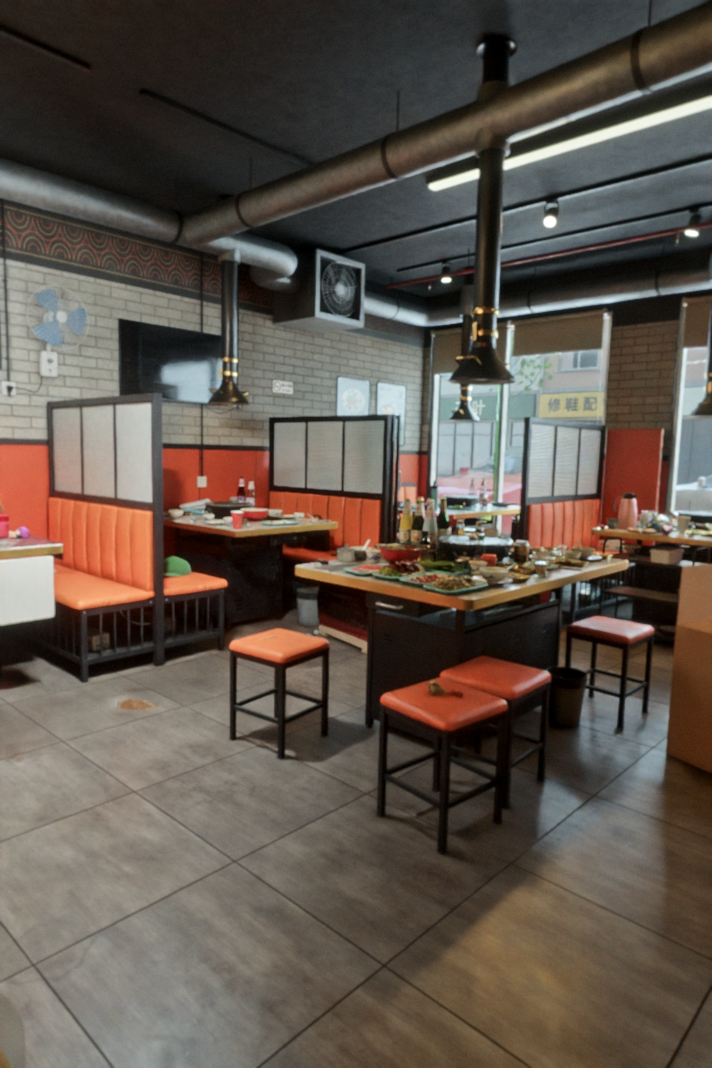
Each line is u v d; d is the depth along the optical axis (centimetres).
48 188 382.3
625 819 237.3
